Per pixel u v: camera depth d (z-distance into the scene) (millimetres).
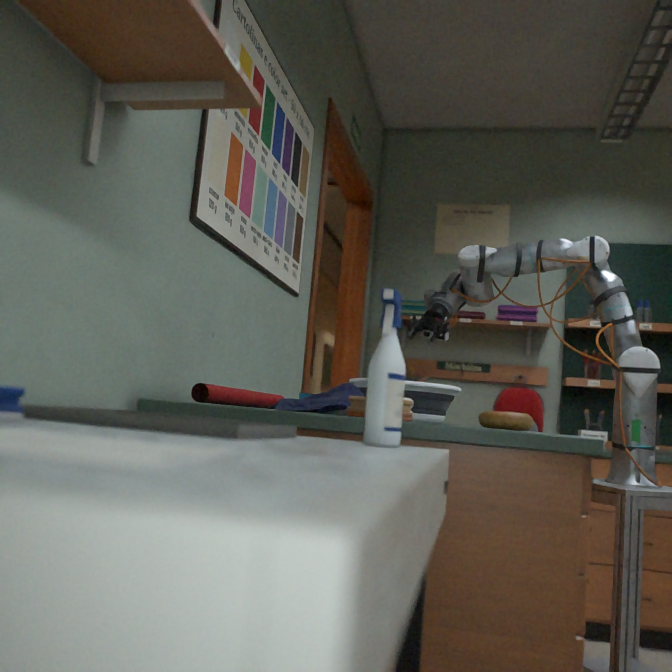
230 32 1636
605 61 3124
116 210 1206
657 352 3563
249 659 227
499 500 1133
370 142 3672
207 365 1654
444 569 1136
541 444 1118
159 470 385
